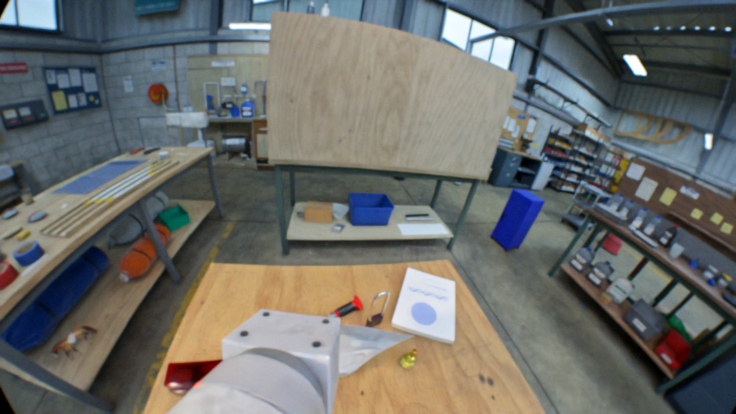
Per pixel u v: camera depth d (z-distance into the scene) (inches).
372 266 27.94
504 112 55.89
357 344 11.27
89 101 74.81
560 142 186.57
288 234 65.79
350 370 13.03
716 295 18.24
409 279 25.67
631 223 50.43
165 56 92.28
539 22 72.71
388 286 25.15
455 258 79.81
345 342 10.83
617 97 183.34
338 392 13.63
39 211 16.71
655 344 32.87
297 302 20.90
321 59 40.65
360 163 55.54
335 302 21.86
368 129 51.29
